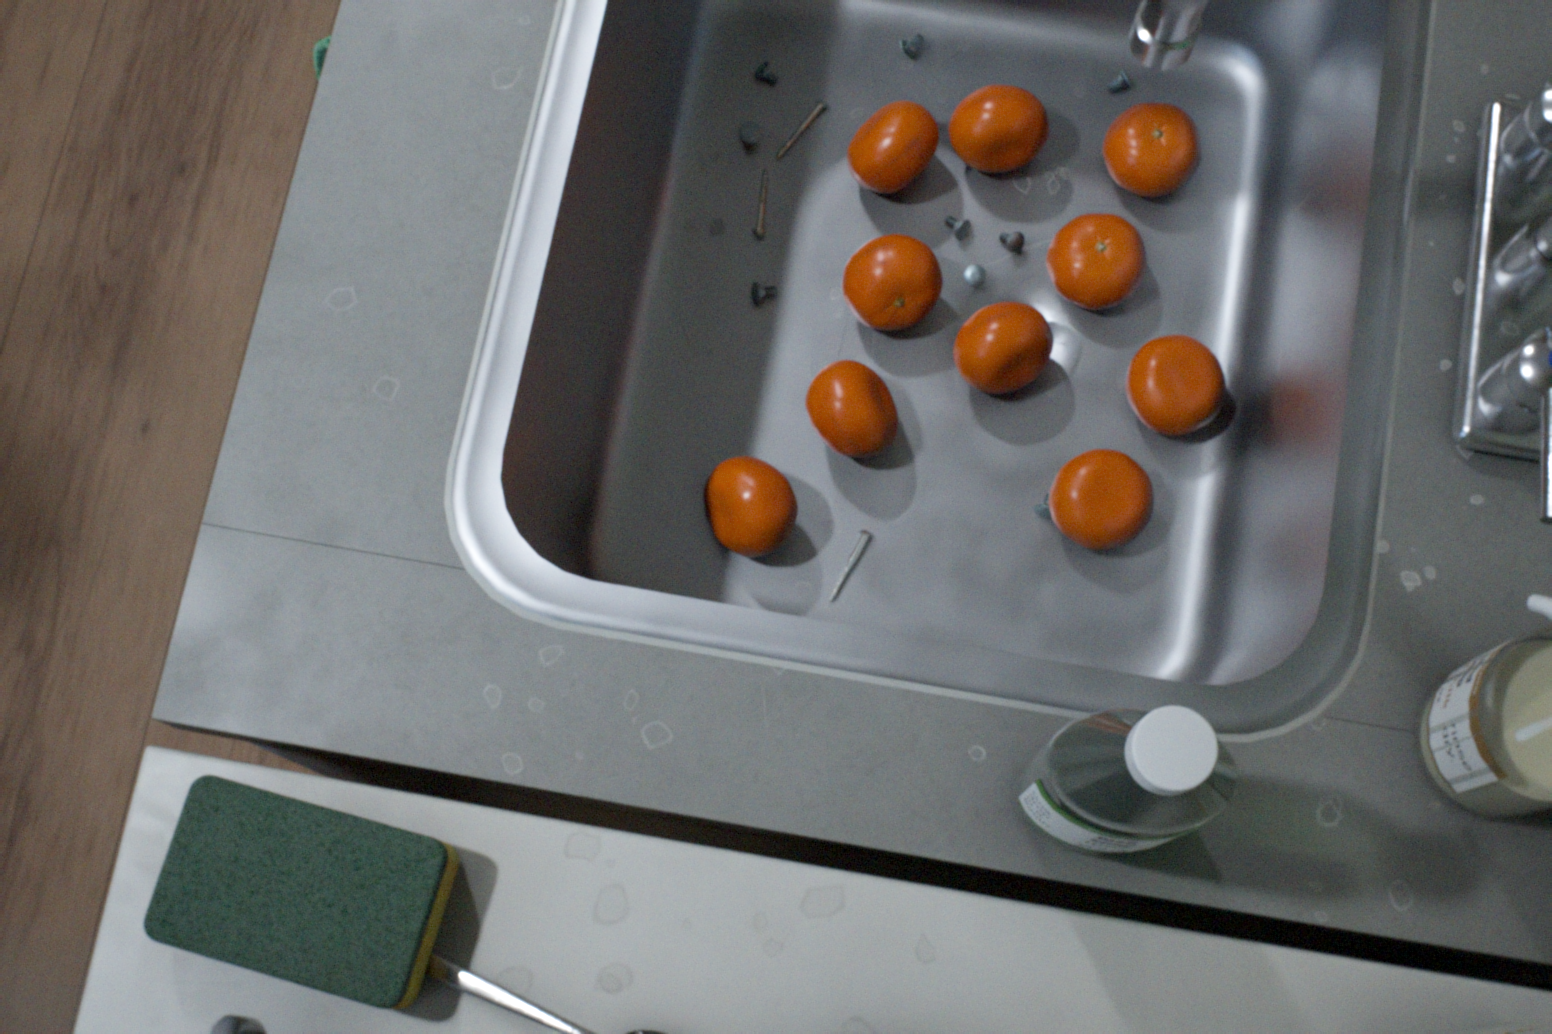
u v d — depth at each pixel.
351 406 0.866
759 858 0.818
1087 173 1.091
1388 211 0.886
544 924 0.811
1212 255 1.078
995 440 1.053
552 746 0.829
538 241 0.883
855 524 1.041
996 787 0.825
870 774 0.826
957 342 1.031
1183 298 1.072
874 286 1.027
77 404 1.806
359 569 0.848
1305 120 1.031
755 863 0.817
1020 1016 0.802
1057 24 1.108
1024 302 1.075
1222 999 0.804
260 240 1.846
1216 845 0.819
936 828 0.821
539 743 0.830
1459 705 0.770
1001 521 1.042
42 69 1.890
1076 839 0.766
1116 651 1.024
